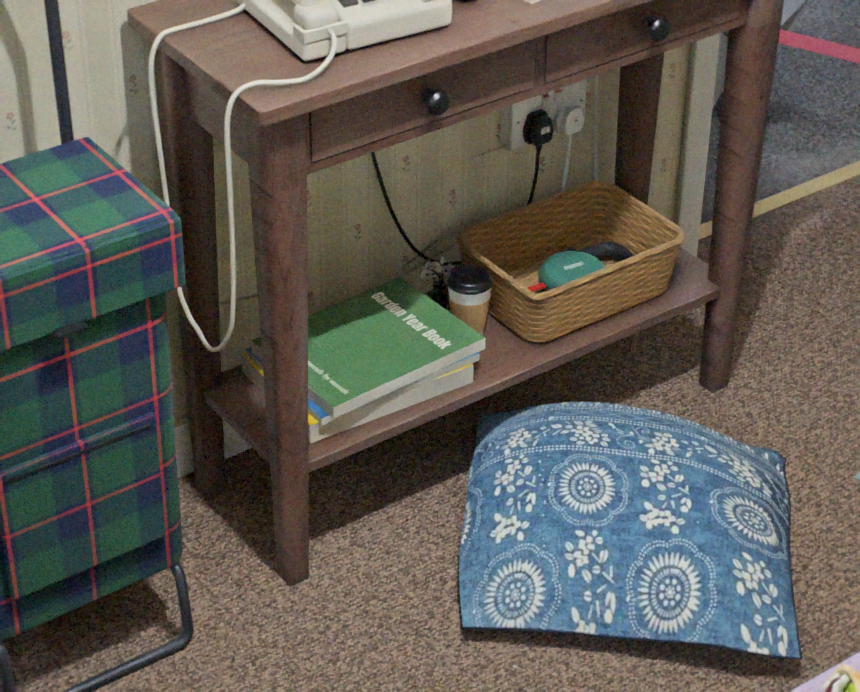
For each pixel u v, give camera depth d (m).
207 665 2.680
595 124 3.172
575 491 2.773
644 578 2.684
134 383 2.441
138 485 2.513
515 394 3.182
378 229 3.015
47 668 2.673
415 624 2.748
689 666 2.687
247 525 2.915
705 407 3.158
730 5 2.768
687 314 3.370
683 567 2.678
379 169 2.955
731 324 3.125
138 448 2.482
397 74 2.413
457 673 2.672
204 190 2.658
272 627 2.741
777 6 2.807
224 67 2.406
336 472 3.017
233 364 2.972
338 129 2.451
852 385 3.210
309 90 2.360
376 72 2.399
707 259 3.510
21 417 2.362
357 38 2.429
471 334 2.855
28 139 2.564
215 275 2.745
